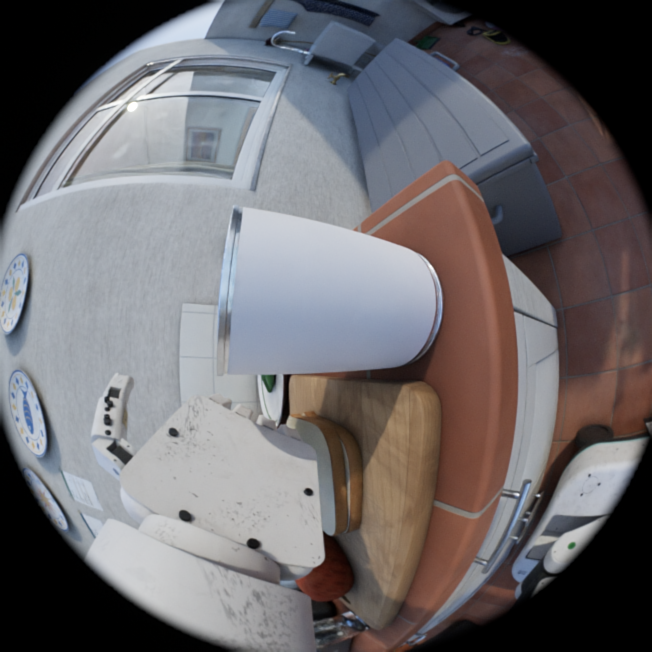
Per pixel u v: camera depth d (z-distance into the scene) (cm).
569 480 19.3
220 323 6.9
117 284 37.6
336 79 89.1
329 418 19.2
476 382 9.6
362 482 14.0
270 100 72.5
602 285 33.0
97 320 33.9
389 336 10.3
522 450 20.0
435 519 9.5
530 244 57.3
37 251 19.7
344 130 83.0
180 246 46.7
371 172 66.2
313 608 14.0
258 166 59.2
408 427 11.2
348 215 72.6
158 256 43.7
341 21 57.1
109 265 36.5
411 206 13.9
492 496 8.0
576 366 43.6
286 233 8.0
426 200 12.7
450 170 10.7
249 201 56.9
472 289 10.1
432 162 43.2
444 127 37.2
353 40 60.6
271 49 78.0
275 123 65.5
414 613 5.5
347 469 14.0
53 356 24.2
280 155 64.1
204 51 49.6
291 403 28.3
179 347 44.1
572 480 18.2
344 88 97.3
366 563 11.5
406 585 7.9
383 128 58.8
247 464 8.5
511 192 36.0
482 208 11.4
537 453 28.7
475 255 9.9
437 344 12.1
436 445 10.6
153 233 43.2
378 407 13.6
